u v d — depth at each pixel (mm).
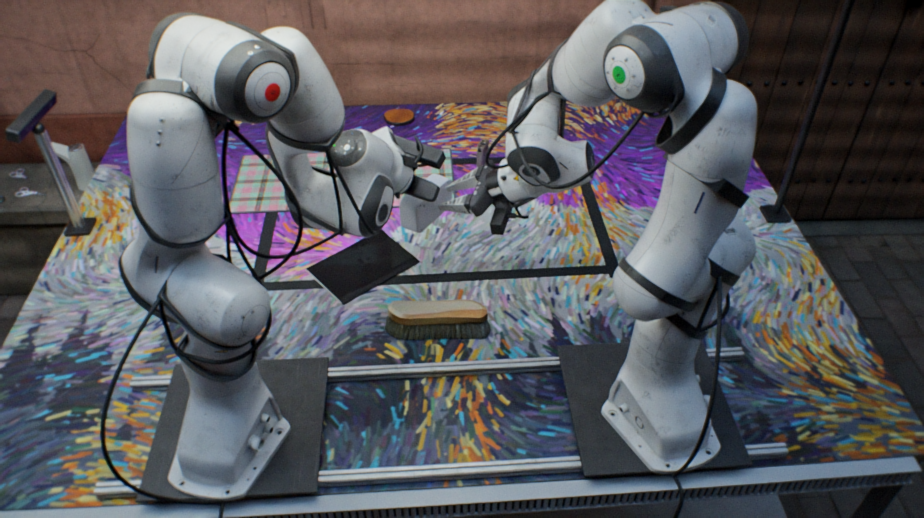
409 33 2415
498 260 1671
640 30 906
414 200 1492
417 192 1406
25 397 1360
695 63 918
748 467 1275
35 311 1528
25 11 2297
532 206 1825
